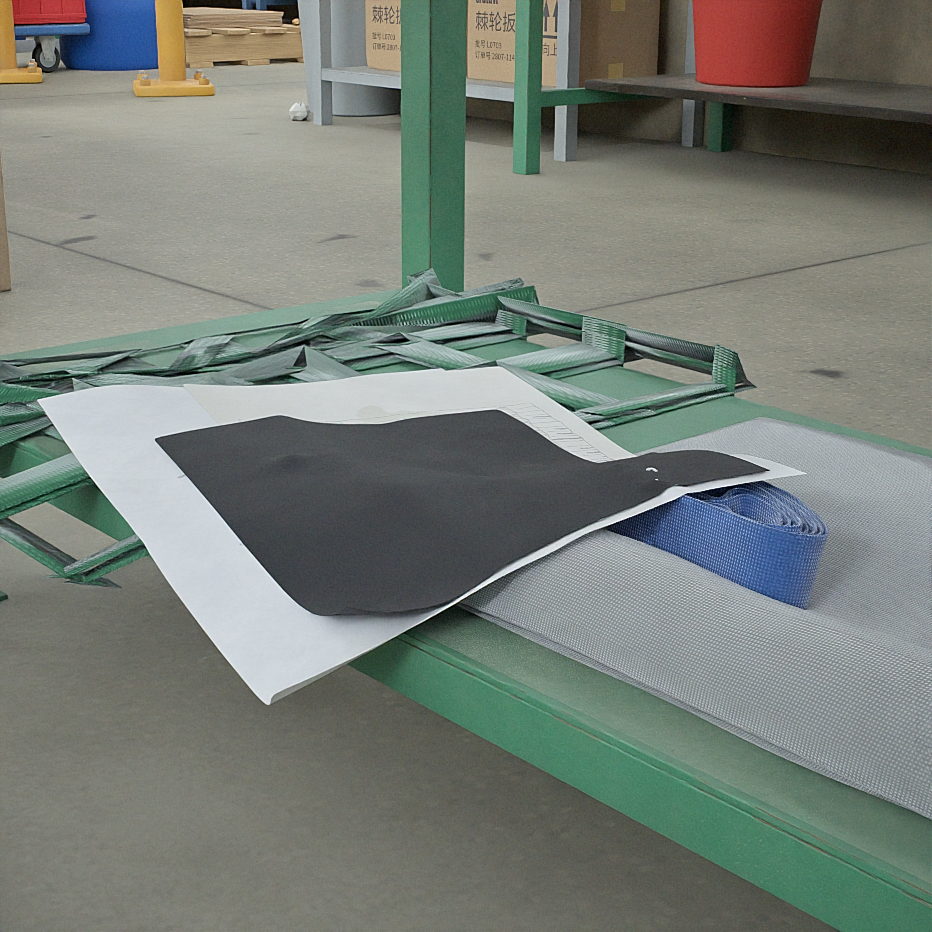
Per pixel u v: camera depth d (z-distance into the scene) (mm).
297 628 702
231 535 767
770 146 3513
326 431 896
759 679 579
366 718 944
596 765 598
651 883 781
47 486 842
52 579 1144
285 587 724
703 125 3643
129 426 900
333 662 673
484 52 3618
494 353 1135
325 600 705
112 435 890
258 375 1045
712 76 3104
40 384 988
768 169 3285
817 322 1951
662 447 912
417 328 1207
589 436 928
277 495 791
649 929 744
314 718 943
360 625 689
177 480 824
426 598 677
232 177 3096
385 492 758
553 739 614
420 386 1020
